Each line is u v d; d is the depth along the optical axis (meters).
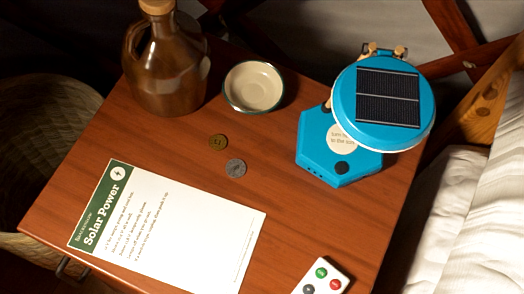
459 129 0.830
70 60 1.103
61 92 0.985
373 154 0.659
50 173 1.262
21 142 1.099
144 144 0.676
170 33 0.586
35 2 0.932
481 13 0.824
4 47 1.047
